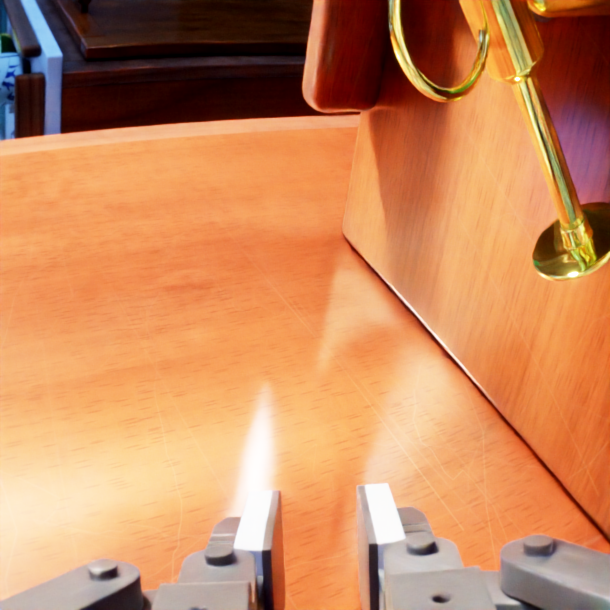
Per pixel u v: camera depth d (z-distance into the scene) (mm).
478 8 134
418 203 263
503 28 134
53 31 1094
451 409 238
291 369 240
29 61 1074
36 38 982
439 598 82
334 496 199
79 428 200
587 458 203
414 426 228
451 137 243
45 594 97
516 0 133
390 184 277
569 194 152
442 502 204
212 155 358
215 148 365
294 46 1161
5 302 238
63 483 183
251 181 342
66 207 295
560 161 149
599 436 198
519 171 217
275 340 250
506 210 224
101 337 234
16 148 332
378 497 143
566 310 206
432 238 258
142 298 255
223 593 86
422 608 79
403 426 227
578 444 206
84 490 183
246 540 123
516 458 224
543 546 103
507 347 230
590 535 201
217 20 1206
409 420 230
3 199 291
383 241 285
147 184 322
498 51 137
